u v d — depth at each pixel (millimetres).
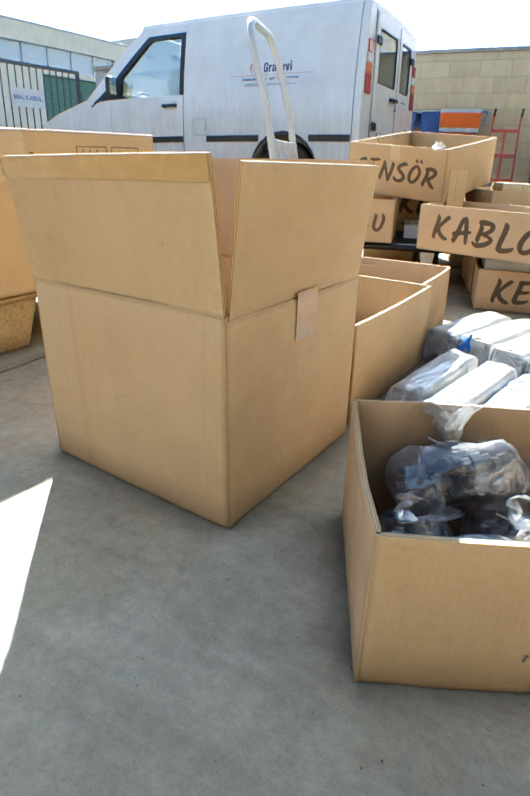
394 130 5552
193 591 530
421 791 355
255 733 394
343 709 414
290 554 584
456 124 6772
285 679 439
